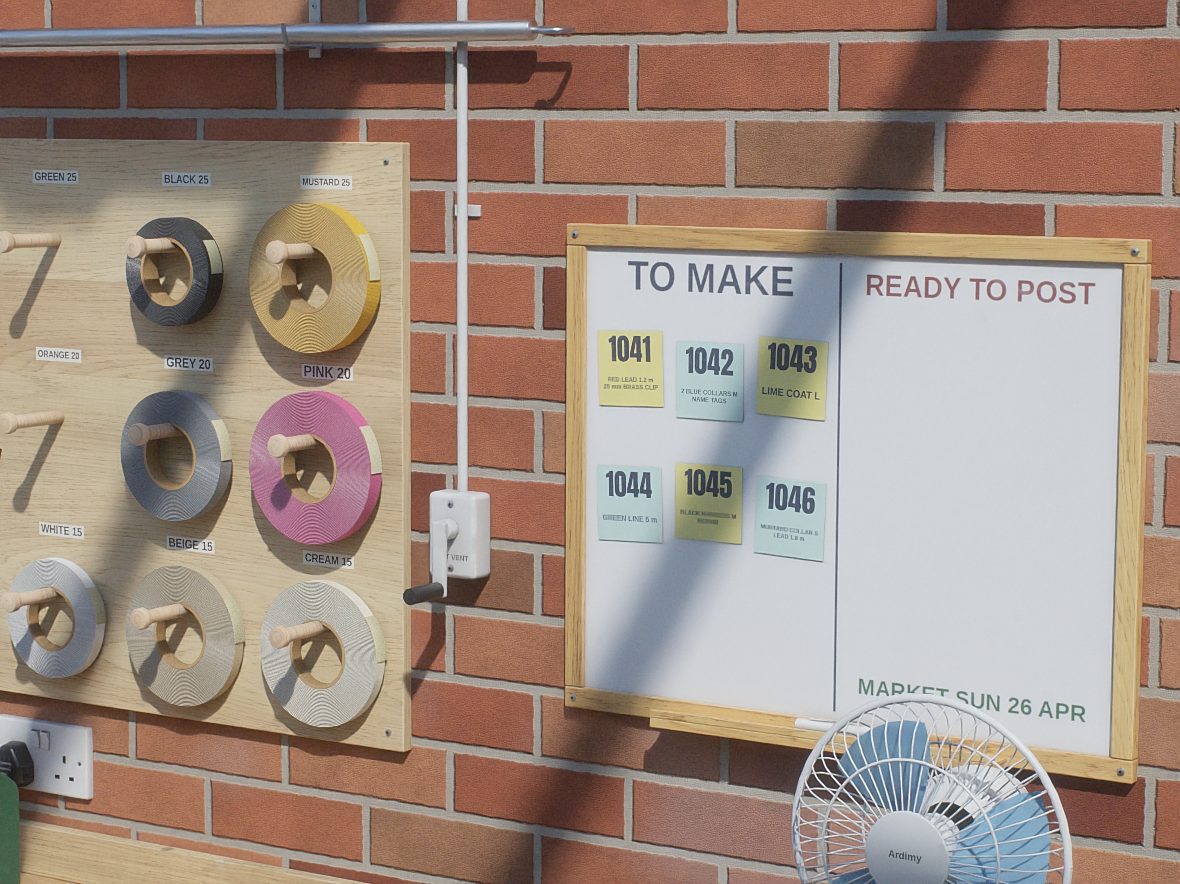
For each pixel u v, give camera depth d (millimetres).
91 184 3140
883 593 2661
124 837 3228
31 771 3278
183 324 3054
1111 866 2571
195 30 3007
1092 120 2513
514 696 2914
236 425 3060
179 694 3113
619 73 2774
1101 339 2518
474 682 2939
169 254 3088
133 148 3101
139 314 3120
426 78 2900
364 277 2903
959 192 2589
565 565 2846
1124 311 2498
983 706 2615
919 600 2641
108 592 3184
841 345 2660
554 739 2891
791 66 2670
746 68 2697
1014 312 2561
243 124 3035
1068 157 2528
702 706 2774
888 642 2663
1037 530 2569
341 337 2927
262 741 3103
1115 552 2530
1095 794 2573
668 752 2818
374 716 2995
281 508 2993
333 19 2957
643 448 2789
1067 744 2573
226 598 3071
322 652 3025
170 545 3127
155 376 3116
